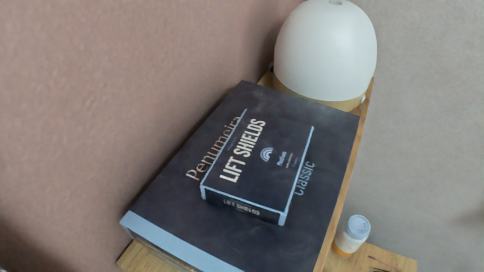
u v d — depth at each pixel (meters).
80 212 0.166
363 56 0.282
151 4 0.164
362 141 0.697
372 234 0.943
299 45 0.289
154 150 0.226
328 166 0.215
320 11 0.276
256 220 0.182
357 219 0.662
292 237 0.174
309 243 0.171
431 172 0.652
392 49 0.509
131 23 0.156
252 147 0.205
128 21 0.153
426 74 0.506
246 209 0.180
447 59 0.464
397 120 0.608
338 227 1.008
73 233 0.164
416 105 0.560
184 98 0.242
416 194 0.724
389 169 0.714
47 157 0.132
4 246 0.116
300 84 0.310
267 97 0.274
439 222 0.750
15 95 0.105
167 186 0.200
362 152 0.721
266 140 0.210
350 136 0.238
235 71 0.321
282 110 0.261
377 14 0.479
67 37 0.120
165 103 0.218
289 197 0.176
